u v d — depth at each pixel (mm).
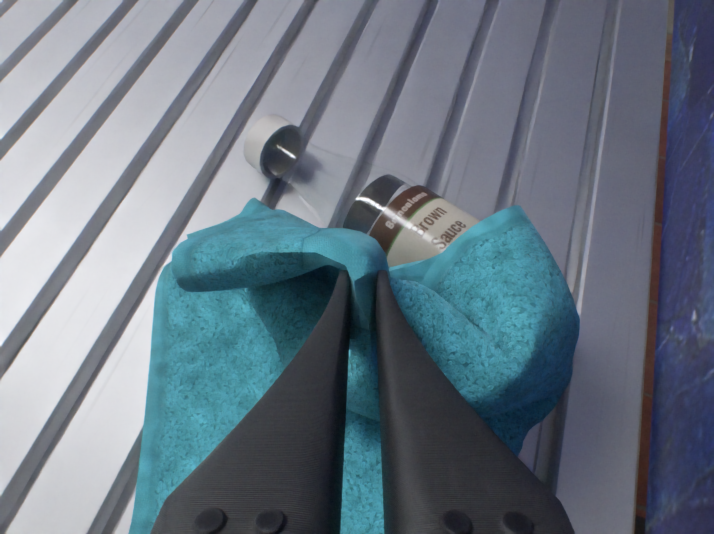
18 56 375
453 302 206
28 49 381
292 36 393
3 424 244
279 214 246
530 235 201
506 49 371
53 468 234
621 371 256
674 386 232
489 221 204
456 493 80
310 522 76
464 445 91
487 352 179
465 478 83
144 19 389
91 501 228
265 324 230
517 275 190
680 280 255
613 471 233
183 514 77
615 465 234
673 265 268
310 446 91
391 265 240
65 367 257
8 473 233
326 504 81
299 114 341
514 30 382
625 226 297
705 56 306
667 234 286
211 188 311
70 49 372
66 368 257
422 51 370
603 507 226
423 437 93
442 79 356
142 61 371
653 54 368
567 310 193
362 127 335
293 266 175
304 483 83
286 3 398
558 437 242
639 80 356
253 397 242
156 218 301
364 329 166
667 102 1395
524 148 334
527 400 196
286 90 352
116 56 369
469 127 335
